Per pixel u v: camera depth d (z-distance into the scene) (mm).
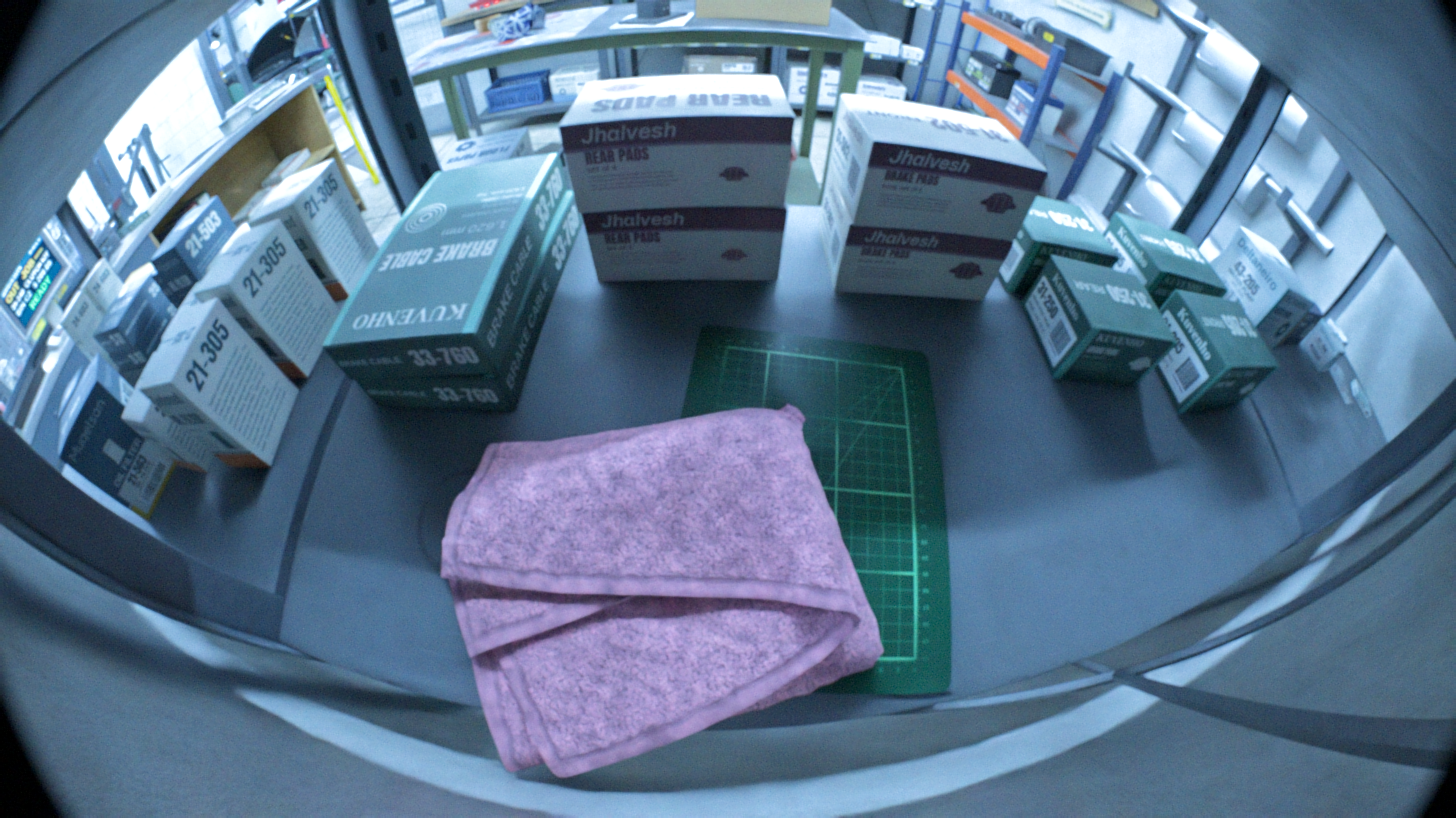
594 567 212
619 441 251
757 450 243
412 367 250
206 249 274
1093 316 285
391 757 136
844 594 196
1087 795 83
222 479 233
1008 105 1766
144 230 573
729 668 194
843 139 312
